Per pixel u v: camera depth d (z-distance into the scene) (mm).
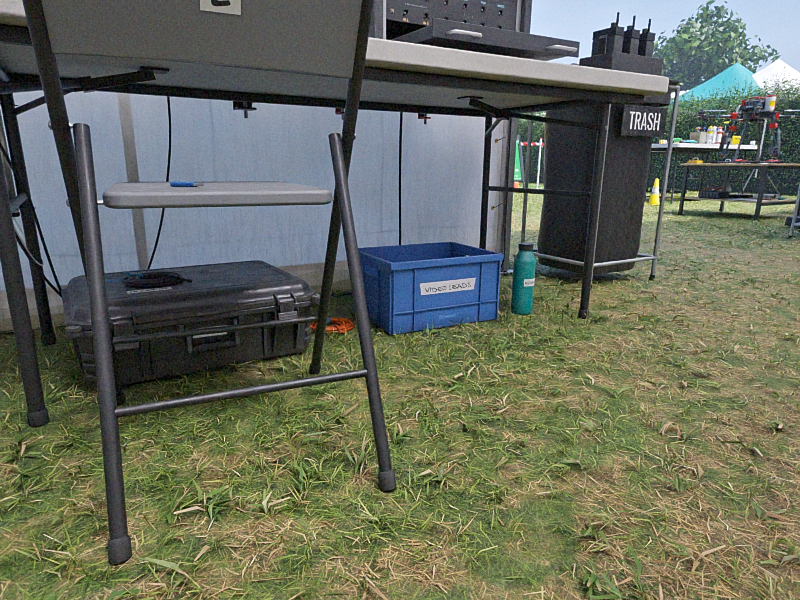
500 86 1351
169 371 1241
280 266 1984
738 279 2407
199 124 1743
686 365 1373
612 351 1469
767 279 2412
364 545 718
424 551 708
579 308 1788
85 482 856
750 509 805
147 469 891
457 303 1664
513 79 1331
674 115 2197
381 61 1117
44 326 1466
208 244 1839
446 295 1638
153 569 676
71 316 1153
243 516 775
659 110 2129
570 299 2028
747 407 1141
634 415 1066
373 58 1105
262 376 1252
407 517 775
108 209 1667
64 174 792
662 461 909
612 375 1303
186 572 671
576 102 1693
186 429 1023
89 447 959
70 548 712
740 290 2197
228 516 775
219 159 1797
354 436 1001
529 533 745
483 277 1688
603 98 1541
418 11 1481
